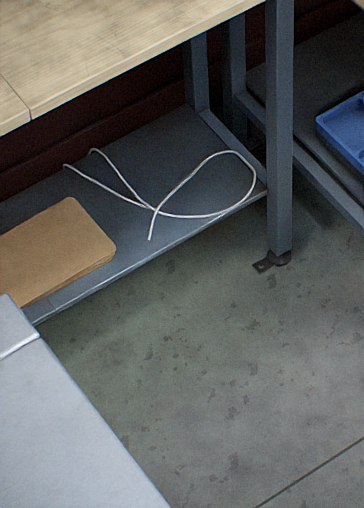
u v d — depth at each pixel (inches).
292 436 122.40
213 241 134.54
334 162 127.72
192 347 127.67
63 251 121.15
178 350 127.48
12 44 100.92
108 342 127.95
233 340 128.11
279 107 116.88
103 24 102.03
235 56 129.81
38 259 120.66
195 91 129.62
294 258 133.40
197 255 133.59
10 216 124.16
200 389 125.12
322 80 133.54
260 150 141.07
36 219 123.16
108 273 120.60
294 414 123.67
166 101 138.44
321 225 135.66
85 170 127.18
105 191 125.78
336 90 132.81
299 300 130.65
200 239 134.68
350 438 122.29
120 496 39.62
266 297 130.83
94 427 40.91
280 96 115.98
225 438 122.28
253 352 127.37
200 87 129.68
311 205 137.06
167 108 139.23
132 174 126.90
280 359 126.95
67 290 119.58
